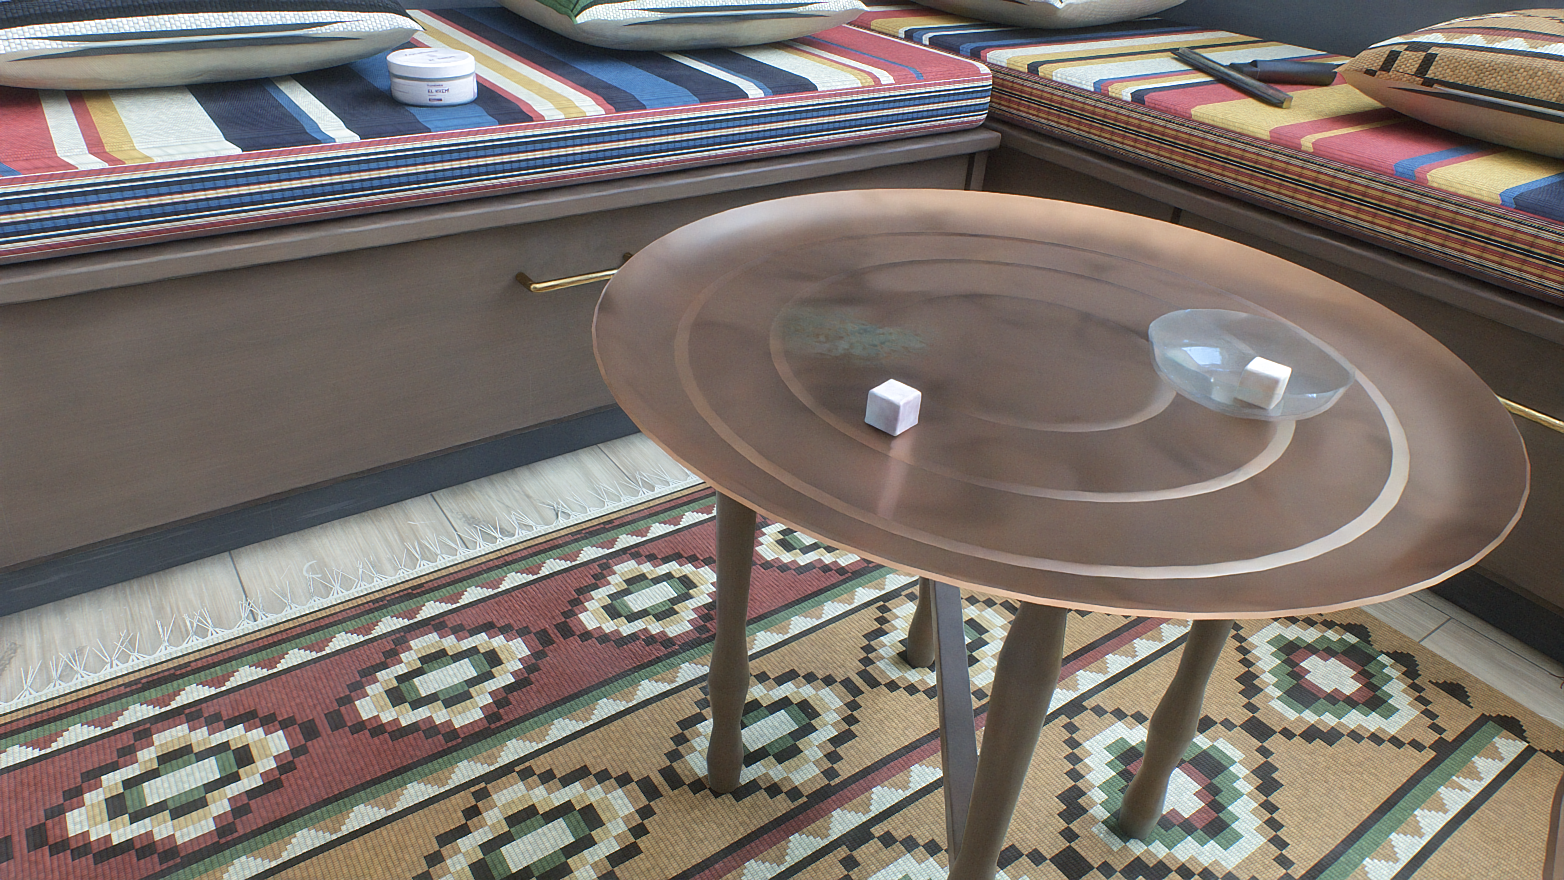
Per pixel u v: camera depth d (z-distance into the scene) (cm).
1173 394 57.8
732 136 112.4
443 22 133.7
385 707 88.5
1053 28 157.5
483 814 79.7
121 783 80.2
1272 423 55.6
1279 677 98.5
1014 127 139.2
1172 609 38.8
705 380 55.9
